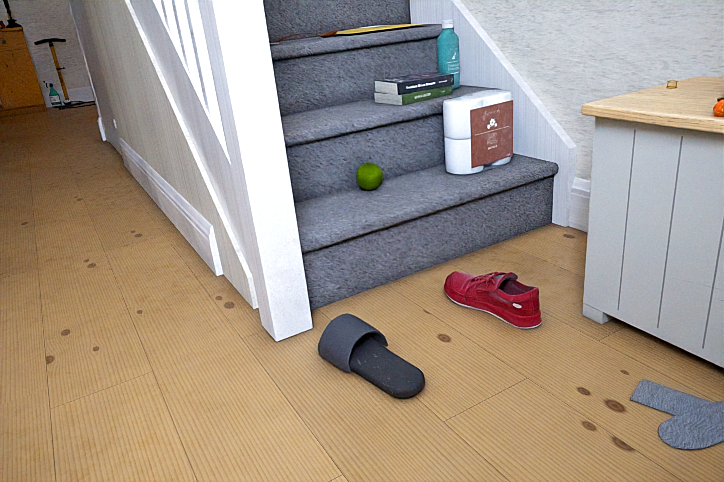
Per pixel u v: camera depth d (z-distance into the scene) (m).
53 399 1.090
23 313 1.445
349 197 1.465
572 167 1.563
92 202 2.329
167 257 1.701
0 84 5.086
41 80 5.537
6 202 2.457
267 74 1.021
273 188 1.093
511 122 1.569
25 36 5.368
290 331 1.212
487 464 0.837
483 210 1.505
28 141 3.866
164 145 1.798
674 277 0.974
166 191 1.933
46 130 4.246
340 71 1.662
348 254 1.322
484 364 1.063
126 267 1.660
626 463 0.814
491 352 1.096
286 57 1.549
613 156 1.013
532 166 1.564
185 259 1.673
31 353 1.258
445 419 0.935
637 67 1.330
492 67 1.701
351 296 1.362
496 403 0.959
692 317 0.965
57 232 2.016
